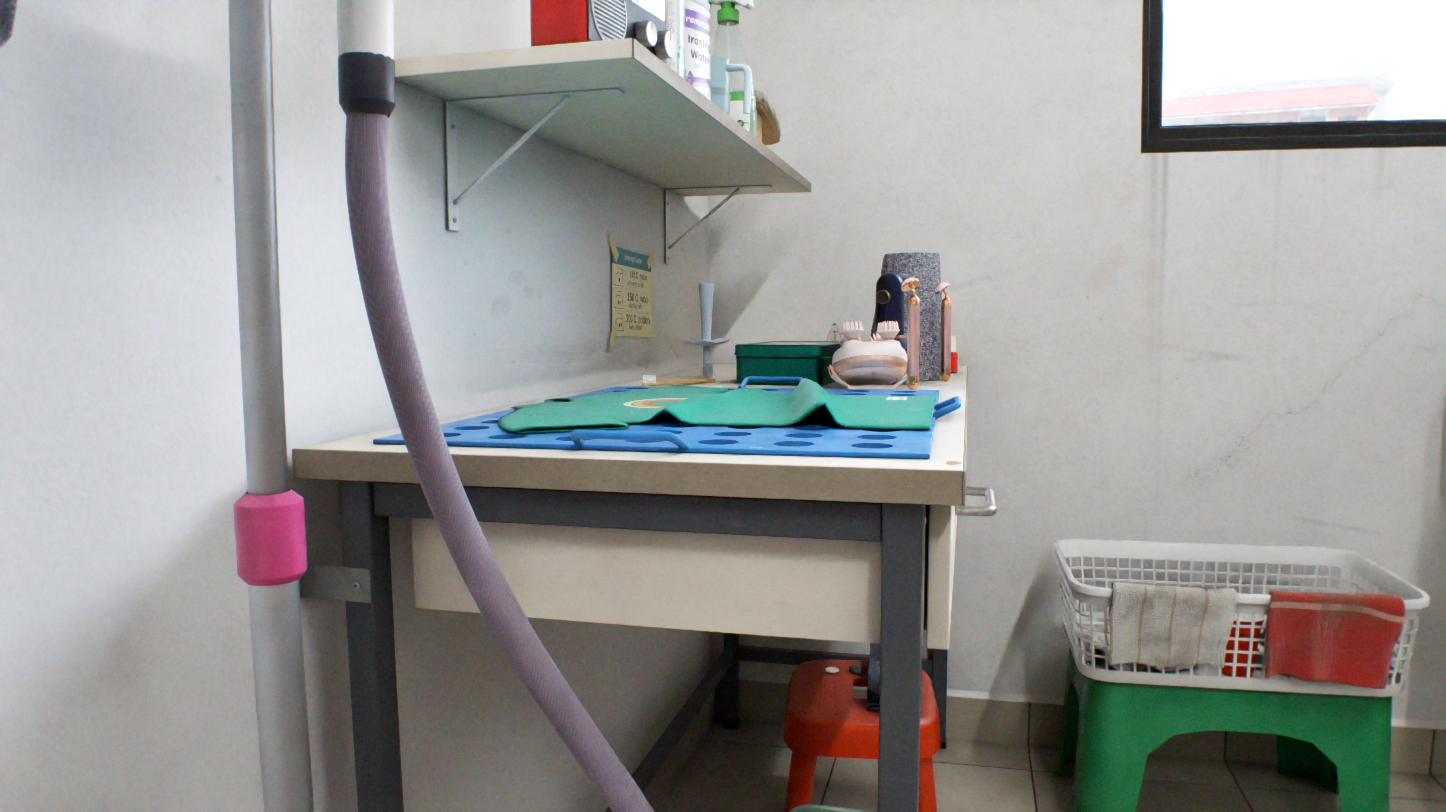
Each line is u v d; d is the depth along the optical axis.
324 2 0.856
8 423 0.572
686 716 1.794
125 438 0.658
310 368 0.852
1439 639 1.868
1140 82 1.912
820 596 0.771
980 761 2.003
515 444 0.802
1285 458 1.910
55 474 0.605
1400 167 1.812
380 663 0.835
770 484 0.711
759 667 2.216
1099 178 1.948
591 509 0.774
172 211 0.695
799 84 2.075
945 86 2.003
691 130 1.252
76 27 0.610
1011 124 1.979
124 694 0.658
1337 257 1.854
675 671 1.960
